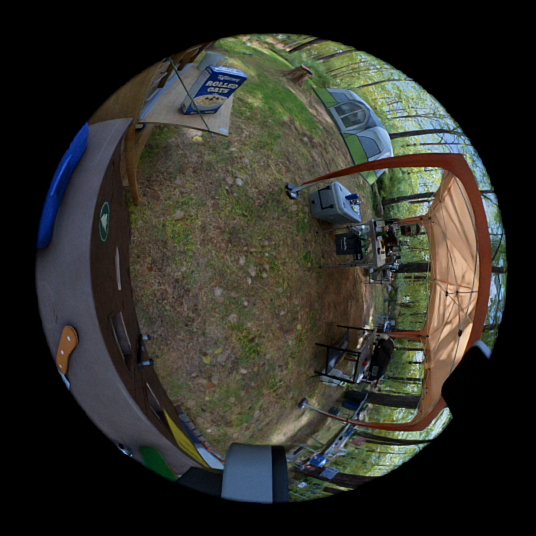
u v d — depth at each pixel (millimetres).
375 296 4951
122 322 302
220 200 1162
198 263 1043
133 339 391
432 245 2330
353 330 3163
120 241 391
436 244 2180
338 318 2532
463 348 657
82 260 100
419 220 2527
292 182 1807
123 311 351
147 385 313
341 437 1612
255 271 1382
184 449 184
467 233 776
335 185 1684
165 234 880
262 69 1570
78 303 89
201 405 899
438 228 1990
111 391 90
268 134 1564
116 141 101
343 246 1698
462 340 778
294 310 1716
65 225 65
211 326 1080
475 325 325
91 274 115
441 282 2025
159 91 174
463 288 1218
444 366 913
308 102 2856
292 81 2549
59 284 58
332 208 1773
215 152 1105
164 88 180
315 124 2719
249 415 1202
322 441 2889
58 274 57
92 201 102
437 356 1343
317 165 2350
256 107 1431
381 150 3863
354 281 3126
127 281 509
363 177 5332
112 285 272
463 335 811
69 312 70
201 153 1017
